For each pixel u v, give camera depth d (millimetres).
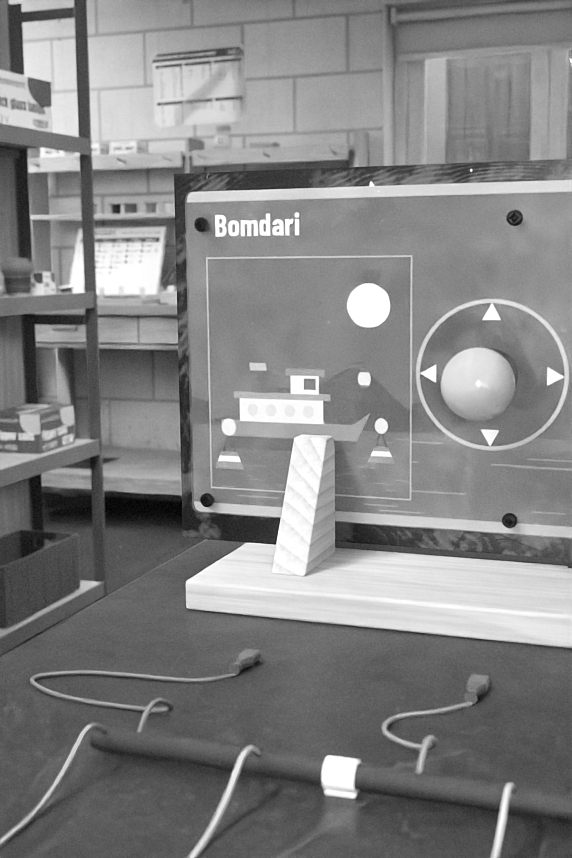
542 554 579
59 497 5252
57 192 5128
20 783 379
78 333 4494
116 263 4959
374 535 608
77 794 371
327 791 369
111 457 4960
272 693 455
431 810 358
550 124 4530
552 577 559
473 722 425
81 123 3266
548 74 4518
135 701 448
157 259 4896
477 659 491
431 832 344
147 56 4889
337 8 4584
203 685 464
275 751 379
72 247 5141
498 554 591
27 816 353
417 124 4720
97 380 3354
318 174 591
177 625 540
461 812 356
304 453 590
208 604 559
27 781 381
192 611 561
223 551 674
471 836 342
